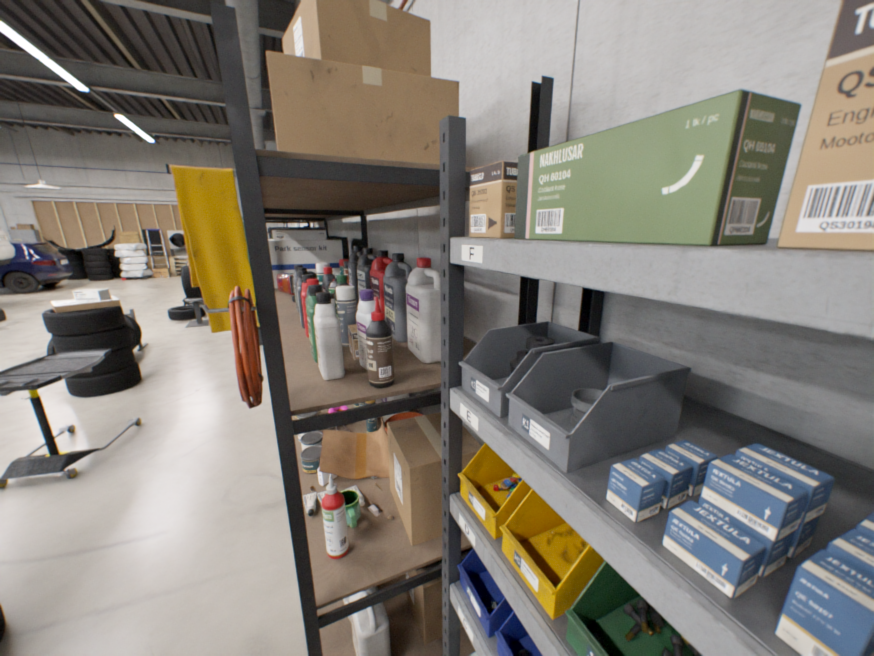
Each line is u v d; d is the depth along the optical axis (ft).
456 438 2.797
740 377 2.248
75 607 5.875
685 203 1.112
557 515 2.548
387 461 5.308
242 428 11.062
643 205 1.236
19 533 7.300
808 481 1.222
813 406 1.956
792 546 1.271
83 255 41.389
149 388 13.849
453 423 2.748
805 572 0.963
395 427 4.460
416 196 5.008
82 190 44.544
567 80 3.179
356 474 5.042
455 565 3.145
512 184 1.976
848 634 0.902
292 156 2.379
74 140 43.213
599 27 2.838
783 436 2.037
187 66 25.352
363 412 2.961
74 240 45.287
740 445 1.948
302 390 3.150
